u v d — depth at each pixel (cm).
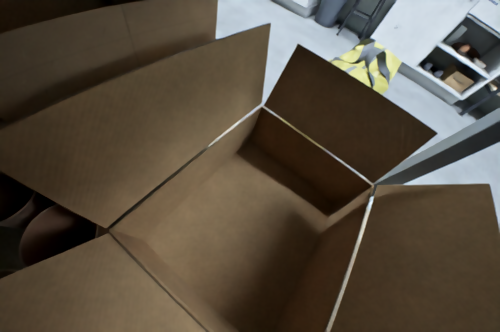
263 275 33.0
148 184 22.7
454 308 15.3
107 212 19.5
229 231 35.7
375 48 65.8
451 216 21.8
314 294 26.8
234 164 44.0
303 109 34.9
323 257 32.0
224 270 32.0
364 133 31.5
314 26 174.6
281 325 28.1
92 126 14.0
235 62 24.6
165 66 16.6
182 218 35.0
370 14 181.5
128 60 20.5
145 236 31.8
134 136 17.7
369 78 66.5
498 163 125.1
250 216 38.2
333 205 44.2
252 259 34.0
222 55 21.9
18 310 10.8
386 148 30.7
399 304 18.3
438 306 16.2
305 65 31.6
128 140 17.4
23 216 22.6
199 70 20.2
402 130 28.5
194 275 30.6
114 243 20.0
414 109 131.8
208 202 37.8
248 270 32.9
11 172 11.0
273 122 39.5
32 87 14.7
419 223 23.6
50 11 31.9
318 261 32.5
